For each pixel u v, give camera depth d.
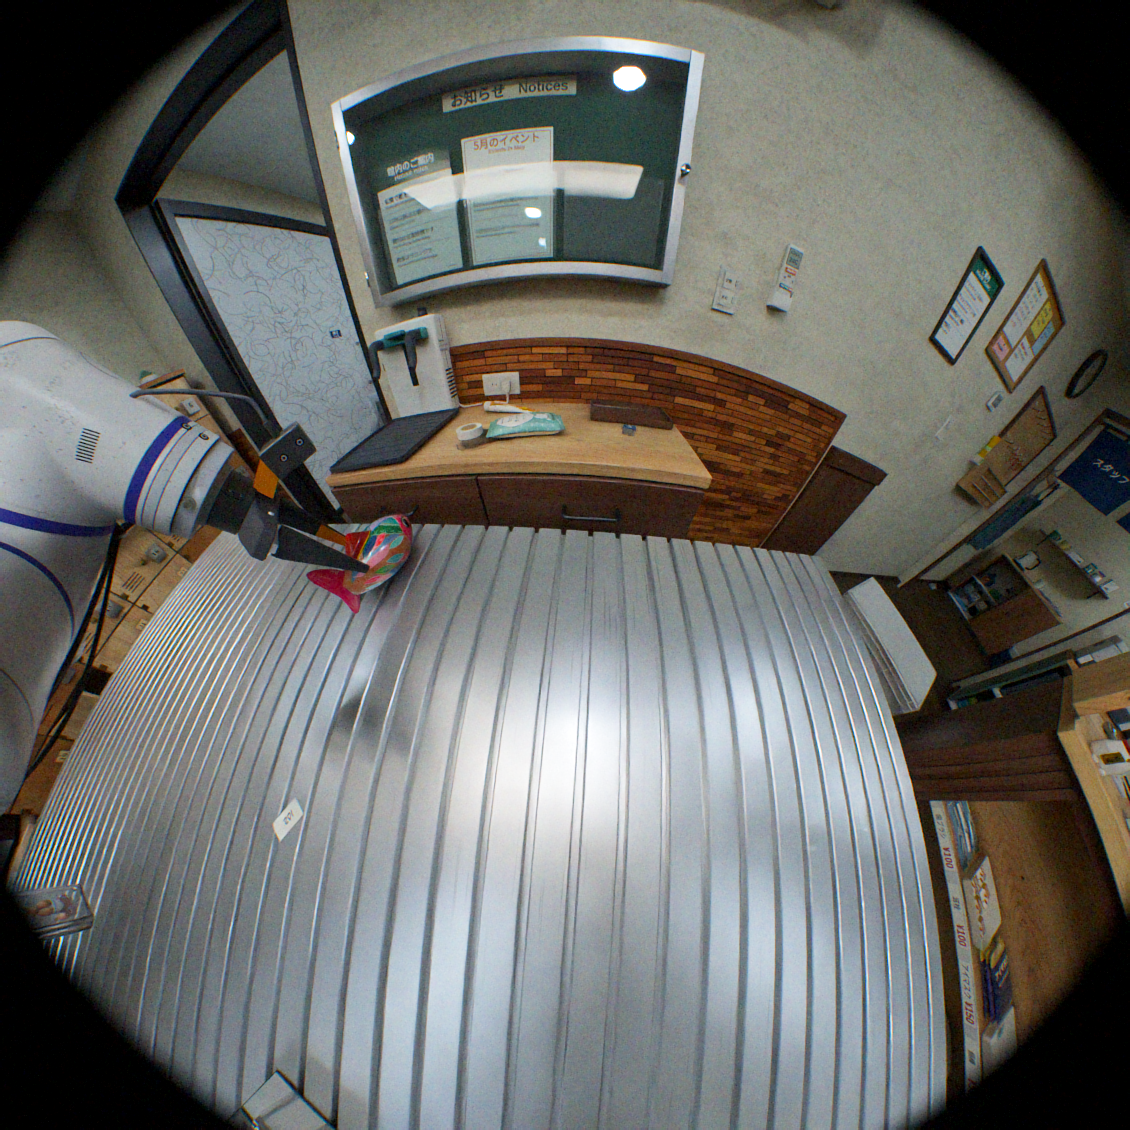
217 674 0.153
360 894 0.072
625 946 0.072
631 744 0.198
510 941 0.073
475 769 0.175
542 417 0.464
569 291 0.409
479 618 0.279
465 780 0.167
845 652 0.242
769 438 0.665
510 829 0.143
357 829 0.112
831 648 0.249
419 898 0.086
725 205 0.188
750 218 0.195
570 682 0.238
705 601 0.303
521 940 0.078
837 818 0.113
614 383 0.607
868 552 1.057
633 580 0.321
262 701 0.159
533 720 0.211
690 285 0.363
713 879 0.105
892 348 0.281
